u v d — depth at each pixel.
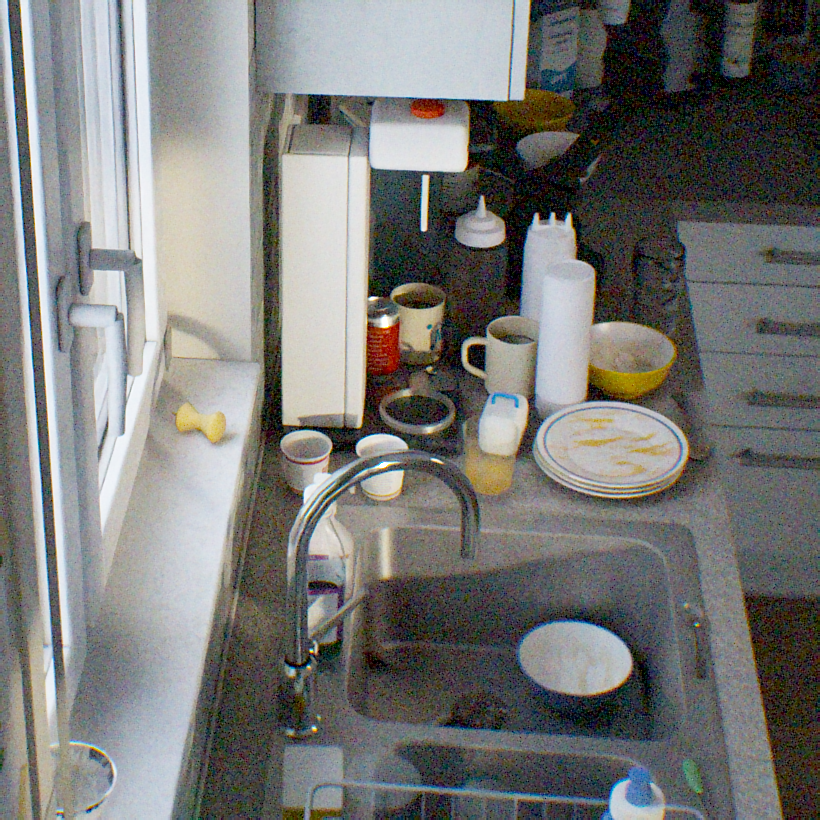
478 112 3.698
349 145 2.563
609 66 3.246
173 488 2.316
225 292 2.525
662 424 2.699
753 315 3.500
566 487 2.631
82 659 1.985
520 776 2.204
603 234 3.261
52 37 1.749
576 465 2.636
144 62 2.266
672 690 2.332
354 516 2.579
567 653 2.569
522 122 3.507
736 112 3.677
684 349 2.936
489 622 2.603
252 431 2.609
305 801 2.081
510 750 2.193
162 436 2.413
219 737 2.219
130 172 2.334
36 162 1.689
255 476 2.658
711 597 2.422
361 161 2.528
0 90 1.076
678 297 3.073
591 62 3.758
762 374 3.552
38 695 1.251
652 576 2.520
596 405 2.743
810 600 3.838
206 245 2.497
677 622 2.377
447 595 2.594
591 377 2.800
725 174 3.449
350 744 2.202
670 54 3.660
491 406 2.697
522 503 2.601
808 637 3.741
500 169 3.473
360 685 2.485
